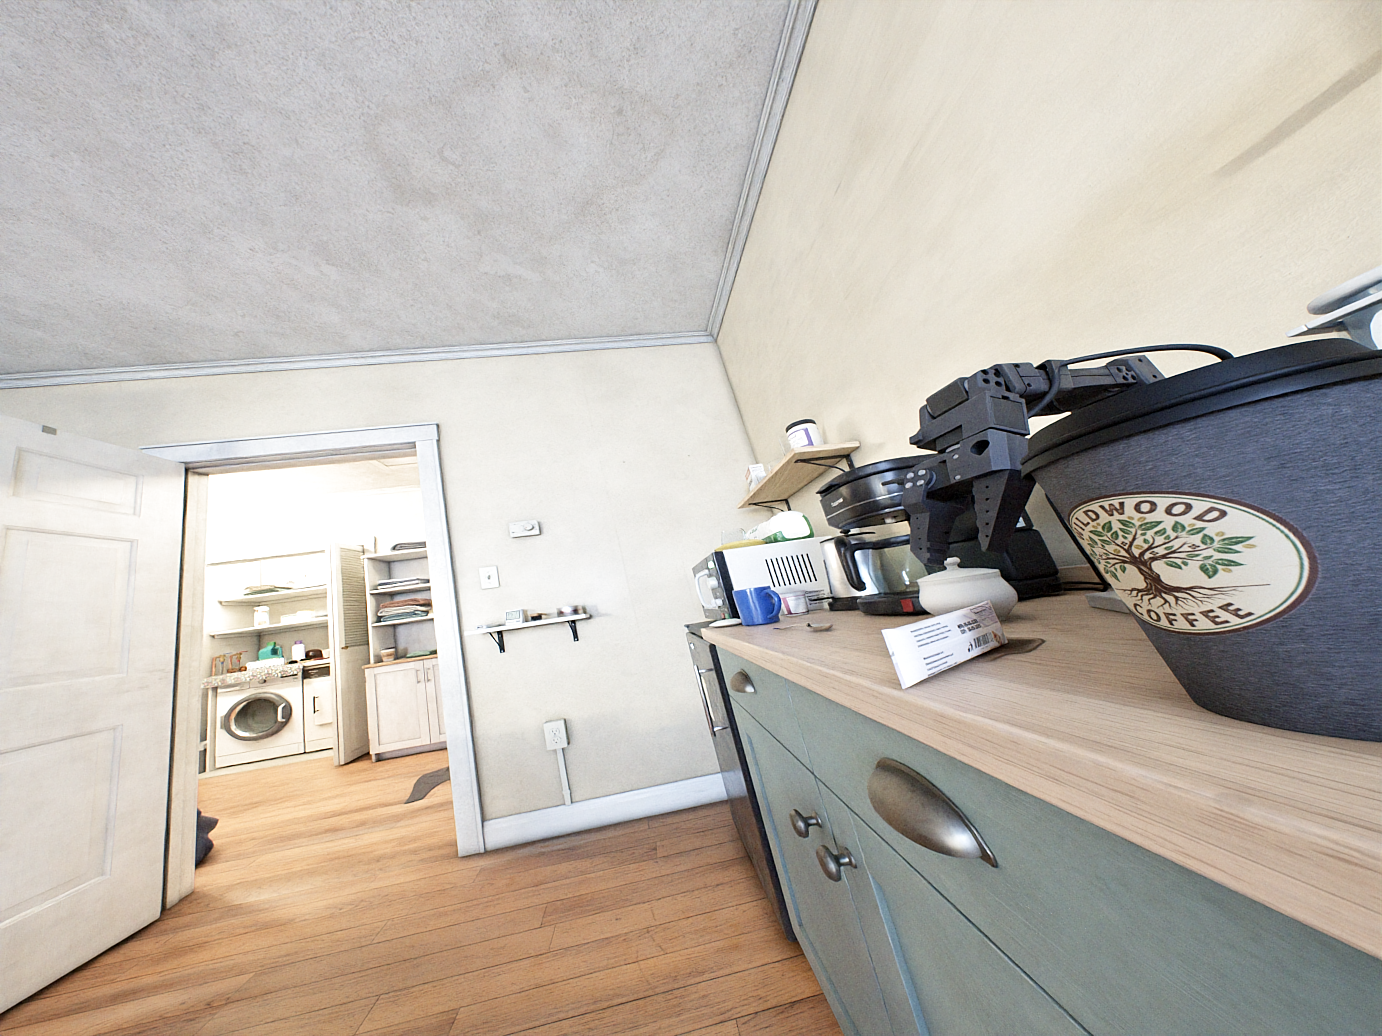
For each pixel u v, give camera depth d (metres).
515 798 1.398
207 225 1.172
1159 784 0.112
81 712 1.172
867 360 0.978
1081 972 0.173
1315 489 0.116
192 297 1.390
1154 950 0.143
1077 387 0.289
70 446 1.291
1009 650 0.283
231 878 1.402
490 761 1.422
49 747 1.104
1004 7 0.557
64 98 0.880
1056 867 0.174
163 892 1.275
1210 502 0.129
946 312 0.746
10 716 1.052
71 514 1.255
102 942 1.104
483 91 0.970
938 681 0.234
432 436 1.712
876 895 0.363
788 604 0.870
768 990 0.735
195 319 1.478
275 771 2.676
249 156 1.028
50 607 1.166
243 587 3.749
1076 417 0.155
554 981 0.818
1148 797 0.115
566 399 1.842
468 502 1.669
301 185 1.108
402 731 2.593
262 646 3.779
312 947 1.013
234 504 3.193
